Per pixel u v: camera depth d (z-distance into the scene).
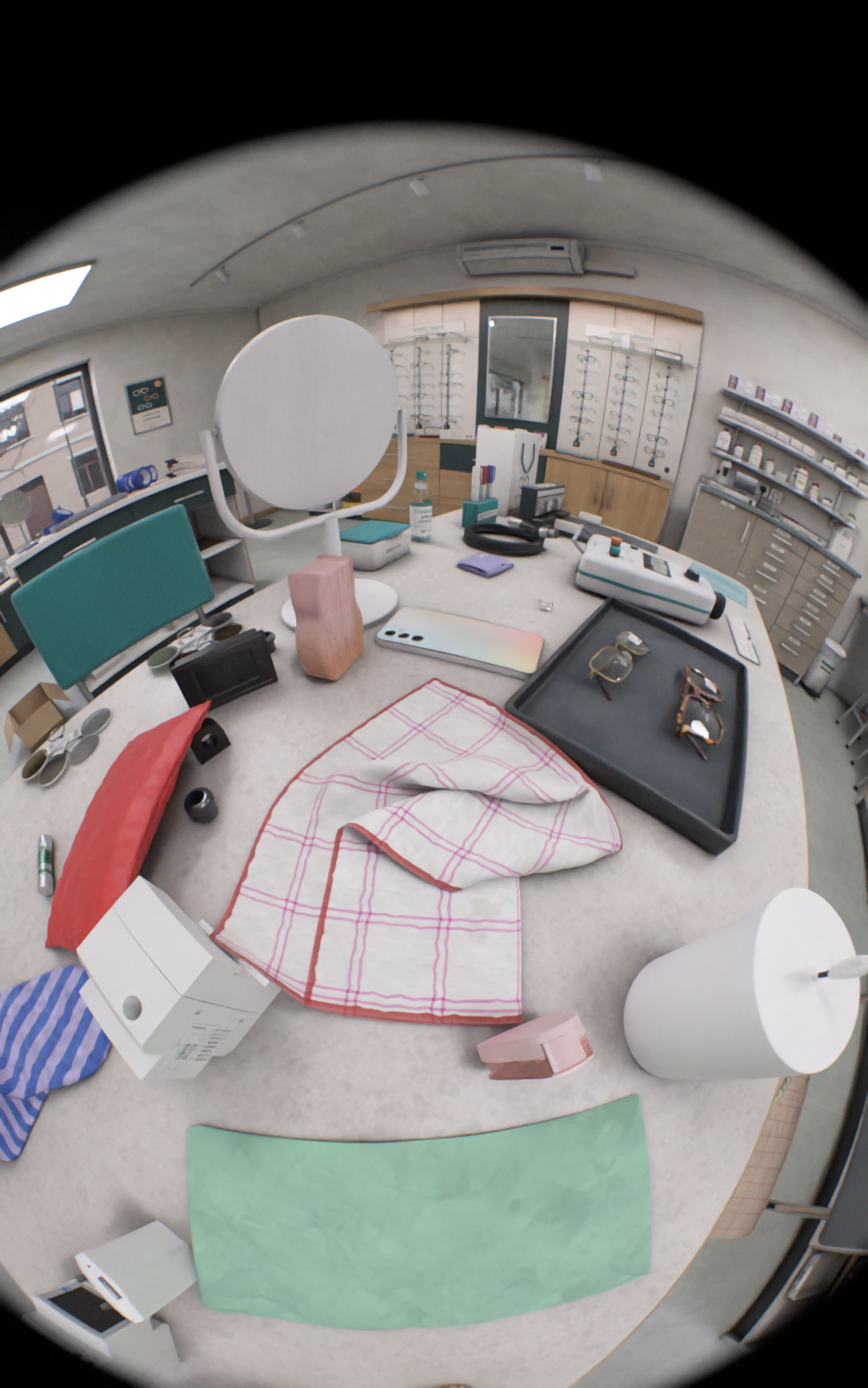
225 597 1.872
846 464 0.687
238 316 1.622
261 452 0.236
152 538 0.578
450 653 0.338
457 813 0.231
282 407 0.211
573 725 0.283
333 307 1.560
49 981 0.156
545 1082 0.145
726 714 0.299
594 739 0.274
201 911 0.201
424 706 0.304
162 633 1.672
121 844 0.176
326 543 0.346
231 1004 0.136
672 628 0.377
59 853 0.219
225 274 0.791
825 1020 0.066
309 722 0.296
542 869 0.209
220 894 0.209
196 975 0.109
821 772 1.201
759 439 1.033
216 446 2.618
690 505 1.675
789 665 1.594
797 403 0.659
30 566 0.878
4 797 0.252
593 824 0.218
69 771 0.271
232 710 0.309
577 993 0.172
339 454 0.289
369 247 0.849
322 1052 0.157
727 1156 0.096
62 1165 0.085
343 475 0.313
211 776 0.264
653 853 0.221
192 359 1.725
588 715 0.291
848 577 0.988
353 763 0.266
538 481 1.908
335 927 0.196
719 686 0.327
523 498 0.624
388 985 0.177
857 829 0.991
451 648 0.344
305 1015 0.169
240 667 0.301
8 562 0.833
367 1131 0.133
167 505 1.257
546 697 0.303
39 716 1.273
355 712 0.302
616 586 0.422
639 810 0.242
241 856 0.225
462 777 0.232
